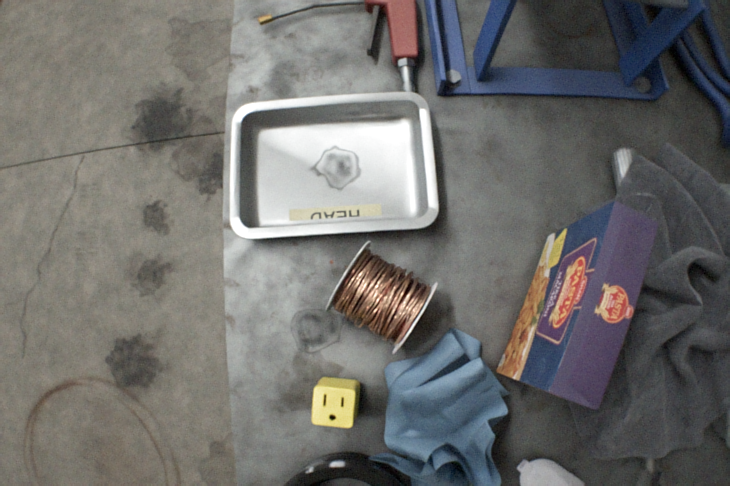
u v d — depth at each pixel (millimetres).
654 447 351
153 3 1451
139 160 1358
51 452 1215
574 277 302
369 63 434
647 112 430
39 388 1246
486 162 419
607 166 420
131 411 1243
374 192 412
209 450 1230
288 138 419
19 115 1390
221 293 1298
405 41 414
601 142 424
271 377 391
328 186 412
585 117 427
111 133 1373
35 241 1319
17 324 1277
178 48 1418
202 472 1219
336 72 432
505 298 401
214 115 1379
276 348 394
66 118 1384
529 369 312
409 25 417
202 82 1397
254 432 383
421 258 406
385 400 388
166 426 1238
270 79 431
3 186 1349
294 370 392
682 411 377
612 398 365
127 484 1207
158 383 1257
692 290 328
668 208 379
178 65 1408
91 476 1207
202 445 1232
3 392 1240
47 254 1312
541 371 289
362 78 431
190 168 1353
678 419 378
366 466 327
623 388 368
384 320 345
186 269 1308
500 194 415
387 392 389
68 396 1245
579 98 430
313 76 432
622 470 376
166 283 1301
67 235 1322
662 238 358
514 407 387
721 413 357
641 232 277
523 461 372
